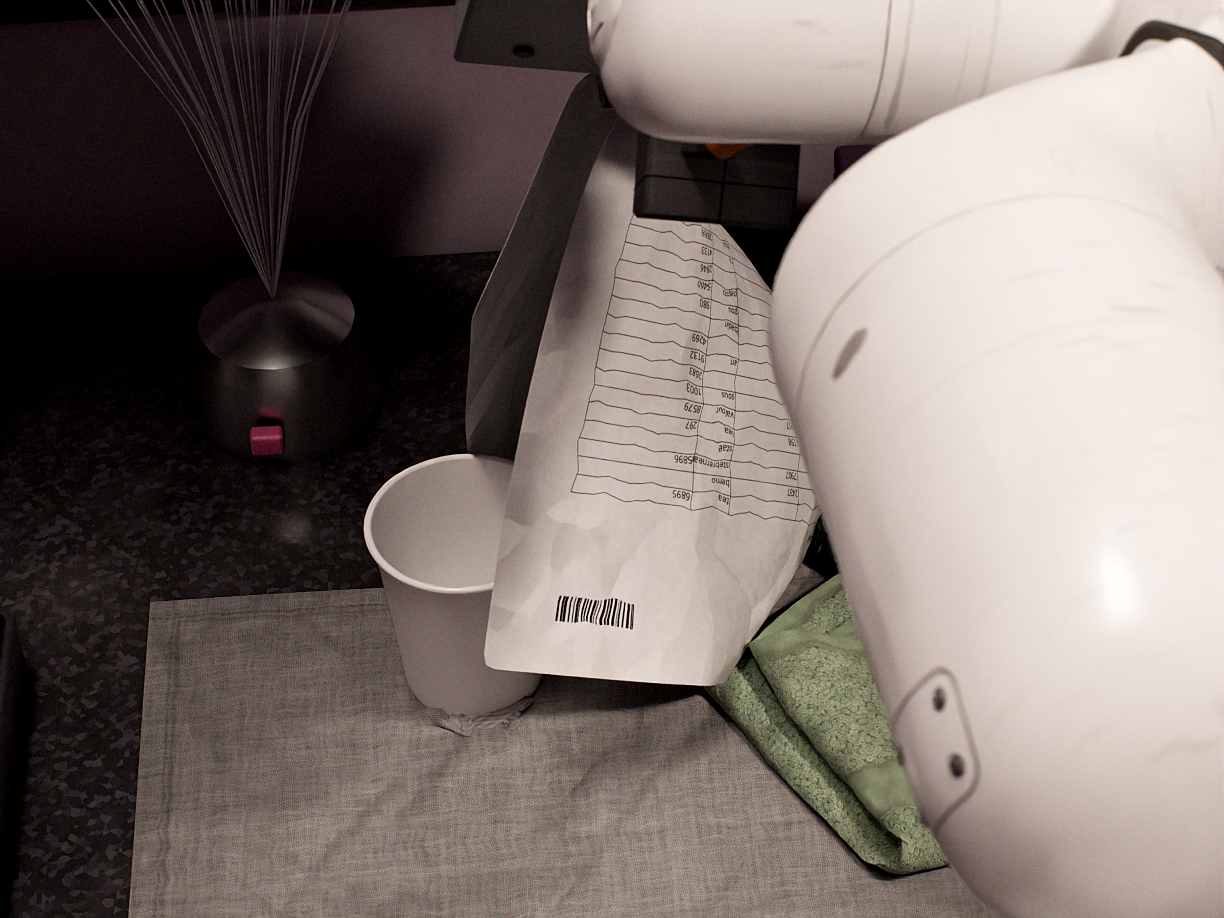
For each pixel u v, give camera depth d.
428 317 1.239
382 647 1.082
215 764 1.037
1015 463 0.419
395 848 1.005
